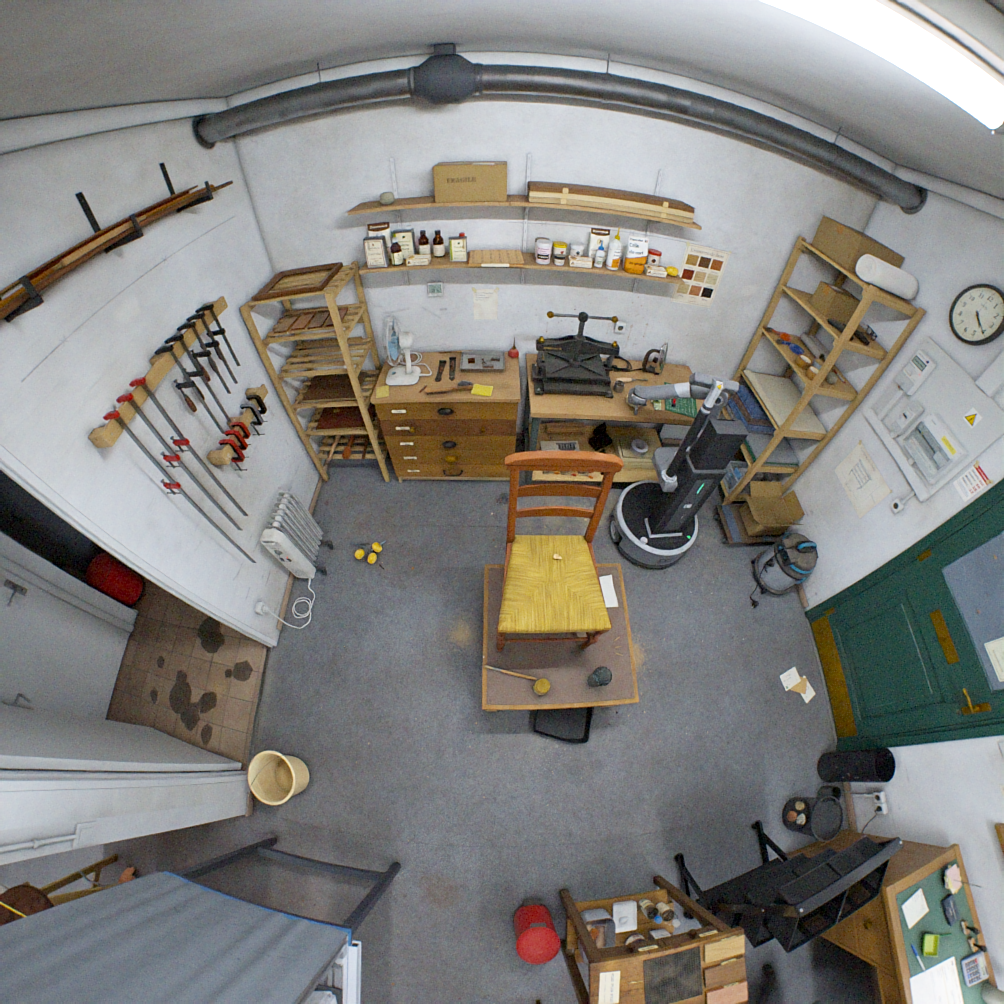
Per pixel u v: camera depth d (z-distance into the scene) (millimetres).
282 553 1937
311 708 1835
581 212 1642
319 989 514
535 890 1287
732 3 319
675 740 1752
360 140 1298
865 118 631
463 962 1029
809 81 553
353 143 1306
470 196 1423
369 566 2401
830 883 615
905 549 1368
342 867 1185
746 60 580
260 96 999
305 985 410
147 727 1538
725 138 1198
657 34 574
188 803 1019
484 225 1721
